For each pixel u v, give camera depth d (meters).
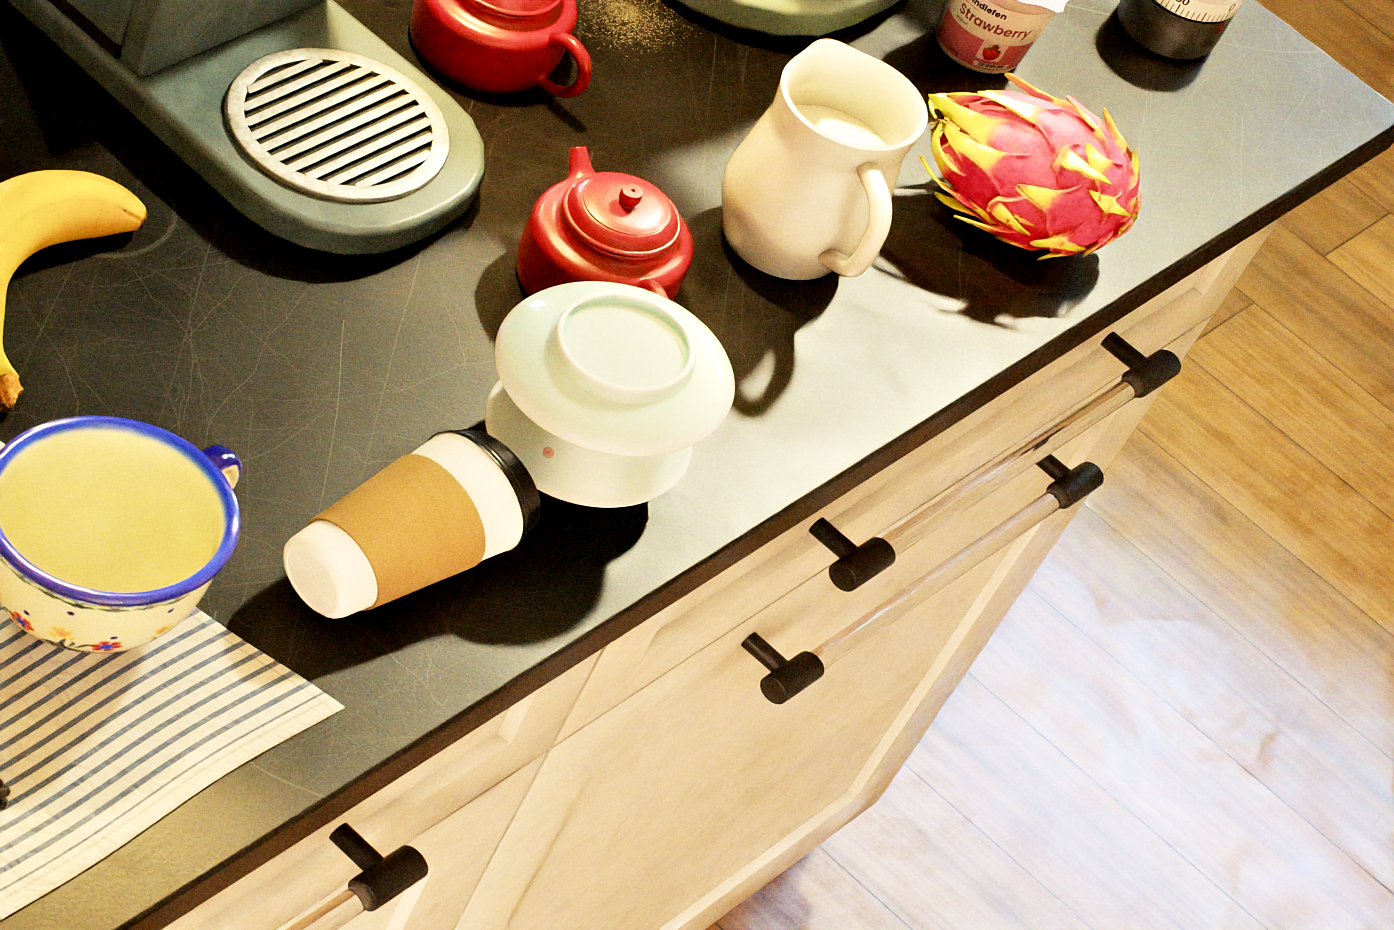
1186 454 3.064
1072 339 1.769
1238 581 2.973
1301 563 3.012
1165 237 1.829
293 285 1.610
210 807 1.395
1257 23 1.988
